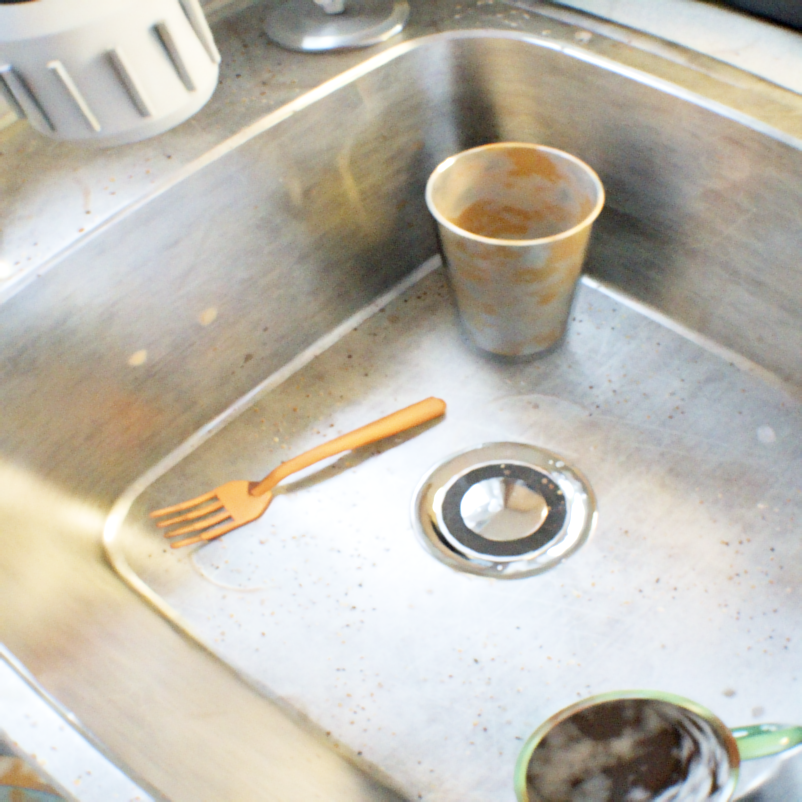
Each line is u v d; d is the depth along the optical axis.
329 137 0.353
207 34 0.130
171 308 0.365
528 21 0.341
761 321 0.402
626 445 0.424
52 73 0.115
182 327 0.380
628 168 0.375
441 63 0.357
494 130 0.405
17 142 0.334
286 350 0.457
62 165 0.323
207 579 0.412
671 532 0.399
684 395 0.435
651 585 0.387
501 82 0.370
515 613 0.388
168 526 0.429
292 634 0.394
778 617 0.370
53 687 0.224
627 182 0.384
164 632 0.373
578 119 0.367
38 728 0.210
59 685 0.229
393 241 0.452
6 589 0.277
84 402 0.367
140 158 0.318
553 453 0.425
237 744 0.284
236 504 0.427
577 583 0.392
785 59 0.319
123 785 0.200
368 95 0.349
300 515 0.425
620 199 0.399
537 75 0.356
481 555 0.404
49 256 0.297
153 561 0.420
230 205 0.343
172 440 0.440
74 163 0.322
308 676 0.382
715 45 0.326
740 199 0.340
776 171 0.311
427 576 0.402
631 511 0.407
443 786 0.348
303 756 0.321
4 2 0.108
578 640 0.378
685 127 0.325
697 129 0.321
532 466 0.425
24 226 0.307
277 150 0.338
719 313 0.422
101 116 0.129
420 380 0.456
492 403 0.445
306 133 0.342
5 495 0.349
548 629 0.382
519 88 0.371
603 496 0.412
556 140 0.392
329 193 0.383
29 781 0.345
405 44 0.340
